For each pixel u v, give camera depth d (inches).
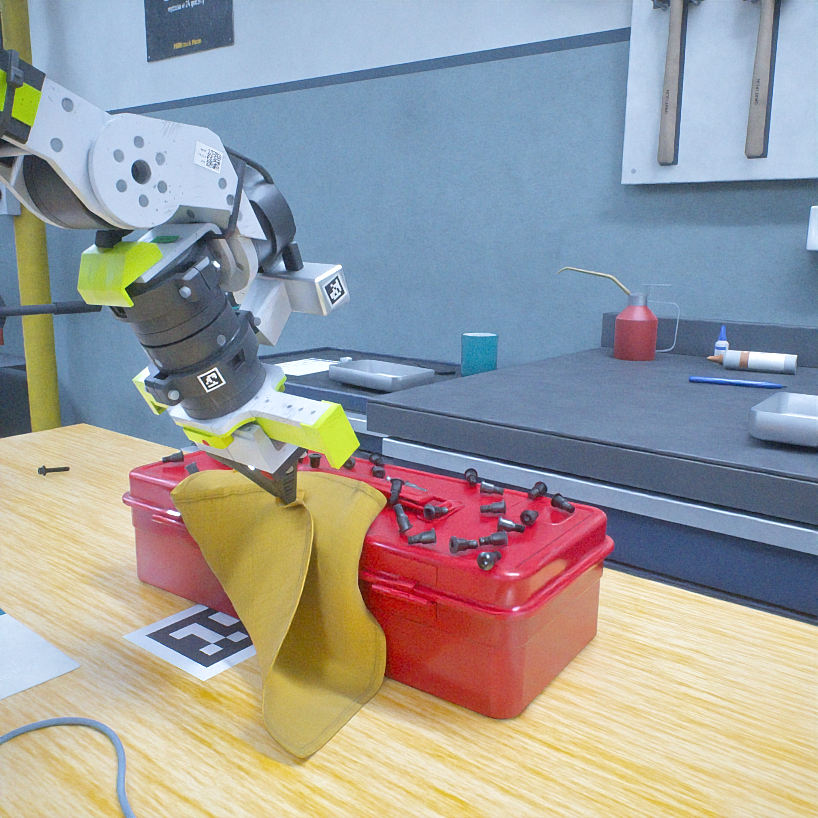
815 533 30.22
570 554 20.38
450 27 71.76
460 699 19.53
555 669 20.73
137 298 16.86
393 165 78.16
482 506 22.27
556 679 20.99
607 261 65.82
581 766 17.54
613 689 20.55
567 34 64.99
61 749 17.92
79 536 30.54
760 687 20.72
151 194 15.98
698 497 32.95
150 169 15.91
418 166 76.30
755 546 33.02
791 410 38.14
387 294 81.15
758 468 31.32
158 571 25.77
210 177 17.11
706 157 58.32
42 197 16.13
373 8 76.78
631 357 58.15
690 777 17.22
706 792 16.76
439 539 20.46
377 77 77.72
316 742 18.15
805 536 30.46
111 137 15.11
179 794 16.52
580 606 21.66
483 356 66.46
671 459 33.43
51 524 31.76
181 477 25.44
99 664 21.47
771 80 54.85
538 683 19.91
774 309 58.32
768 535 31.32
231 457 20.53
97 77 107.08
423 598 19.14
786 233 57.04
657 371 53.67
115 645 22.48
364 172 80.60
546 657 20.12
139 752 17.85
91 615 24.23
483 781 17.02
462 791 16.70
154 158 15.93
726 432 36.80
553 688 20.57
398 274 79.86
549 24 65.83
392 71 76.49
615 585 26.74
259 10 86.33
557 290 69.09
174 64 96.64
